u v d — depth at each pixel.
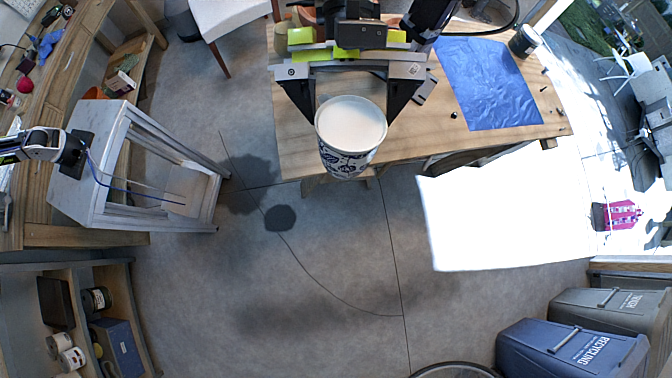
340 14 0.198
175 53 1.441
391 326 1.145
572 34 1.931
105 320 0.851
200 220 1.066
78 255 0.882
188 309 1.100
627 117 1.756
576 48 1.881
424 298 1.183
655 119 1.125
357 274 1.198
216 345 1.068
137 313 1.057
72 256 0.828
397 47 0.211
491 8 1.775
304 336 1.115
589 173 1.434
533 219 1.307
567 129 0.621
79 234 0.625
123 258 1.018
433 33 0.393
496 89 0.620
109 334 0.733
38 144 0.254
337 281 1.186
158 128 0.600
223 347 1.069
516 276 1.223
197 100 1.357
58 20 0.456
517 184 1.350
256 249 1.198
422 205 1.287
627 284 0.815
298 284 1.173
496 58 0.653
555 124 0.619
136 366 0.820
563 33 1.918
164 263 1.144
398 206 1.280
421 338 1.134
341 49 0.213
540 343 0.795
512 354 0.920
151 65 1.415
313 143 0.549
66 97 0.555
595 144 1.519
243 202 1.243
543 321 0.976
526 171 1.376
